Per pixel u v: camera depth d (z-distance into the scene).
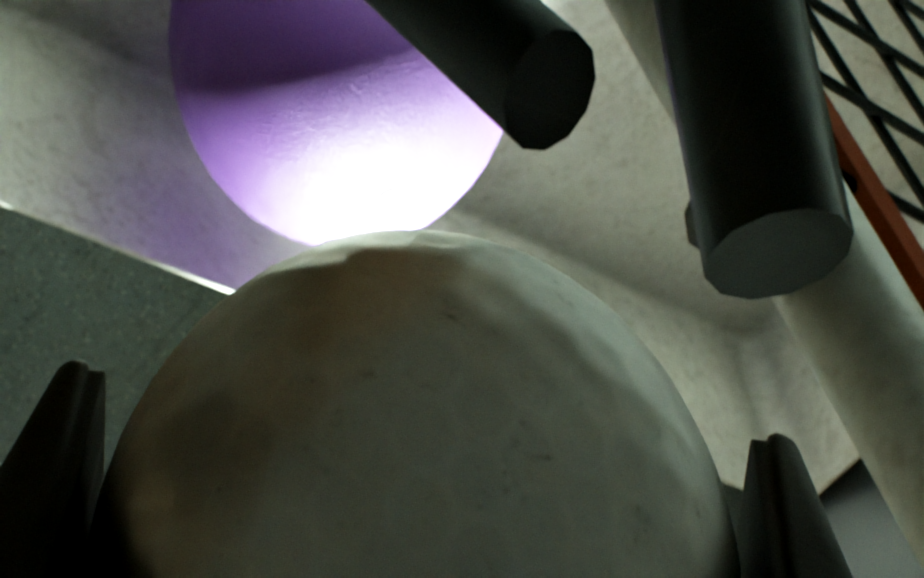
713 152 0.497
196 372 0.146
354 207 1.082
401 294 0.144
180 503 0.141
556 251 1.439
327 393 0.139
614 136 1.378
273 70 1.054
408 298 0.143
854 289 0.545
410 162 1.073
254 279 0.152
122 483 0.146
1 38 1.161
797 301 0.555
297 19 1.049
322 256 0.150
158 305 1.834
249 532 0.137
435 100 1.065
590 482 0.139
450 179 1.096
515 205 1.397
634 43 0.613
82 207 1.140
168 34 1.117
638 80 1.349
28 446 0.150
